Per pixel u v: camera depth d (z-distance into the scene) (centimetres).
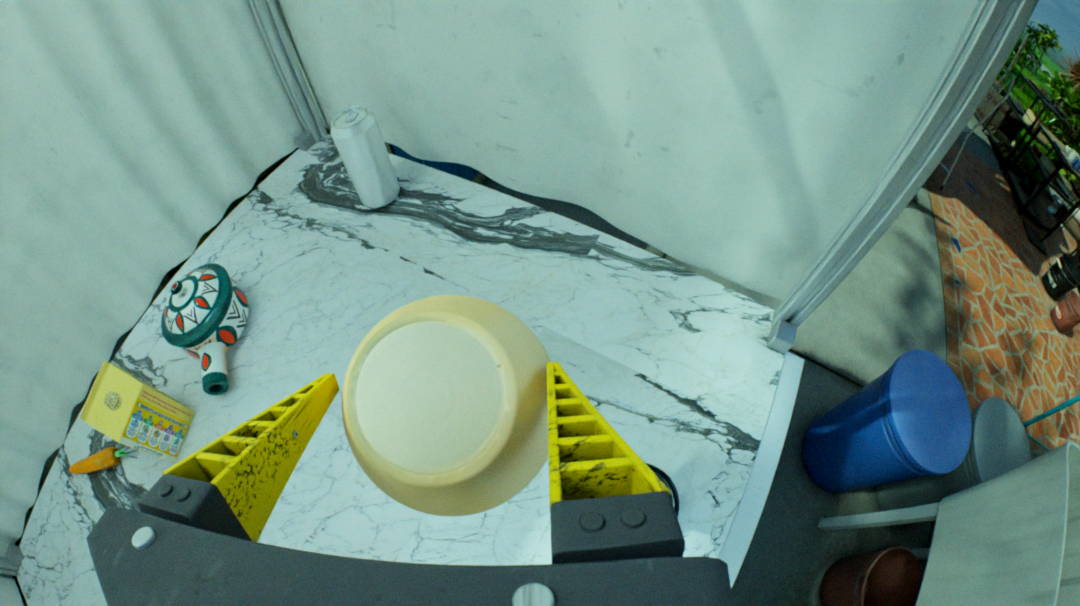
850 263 35.0
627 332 49.1
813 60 26.1
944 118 19.7
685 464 41.0
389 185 57.6
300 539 36.3
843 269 36.0
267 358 47.4
